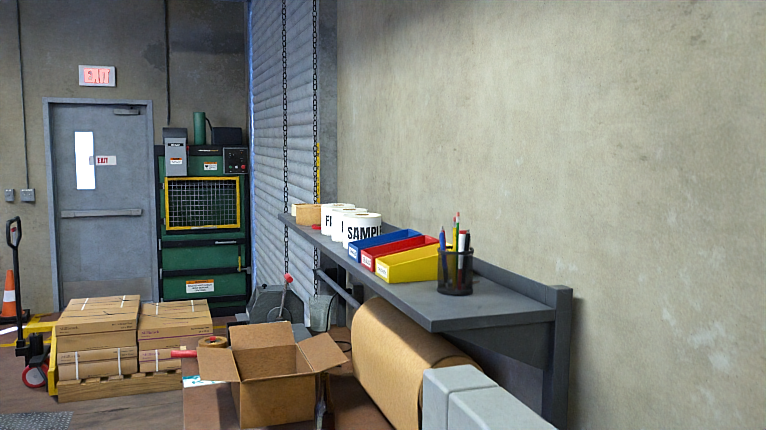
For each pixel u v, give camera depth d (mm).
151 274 6839
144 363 4456
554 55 1354
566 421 1313
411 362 1614
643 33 1099
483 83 1662
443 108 1909
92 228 6596
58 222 6486
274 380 1944
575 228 1302
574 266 1309
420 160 2097
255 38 5473
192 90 6627
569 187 1317
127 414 4082
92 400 4295
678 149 1032
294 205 2766
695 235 1004
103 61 6324
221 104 6738
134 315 4487
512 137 1530
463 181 1794
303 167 3667
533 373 1472
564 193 1335
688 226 1017
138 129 6631
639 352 1133
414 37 2115
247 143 6751
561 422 1309
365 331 1955
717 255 964
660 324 1082
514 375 1555
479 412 948
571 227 1315
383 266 1522
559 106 1342
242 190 6271
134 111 6550
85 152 12707
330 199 3156
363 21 2655
